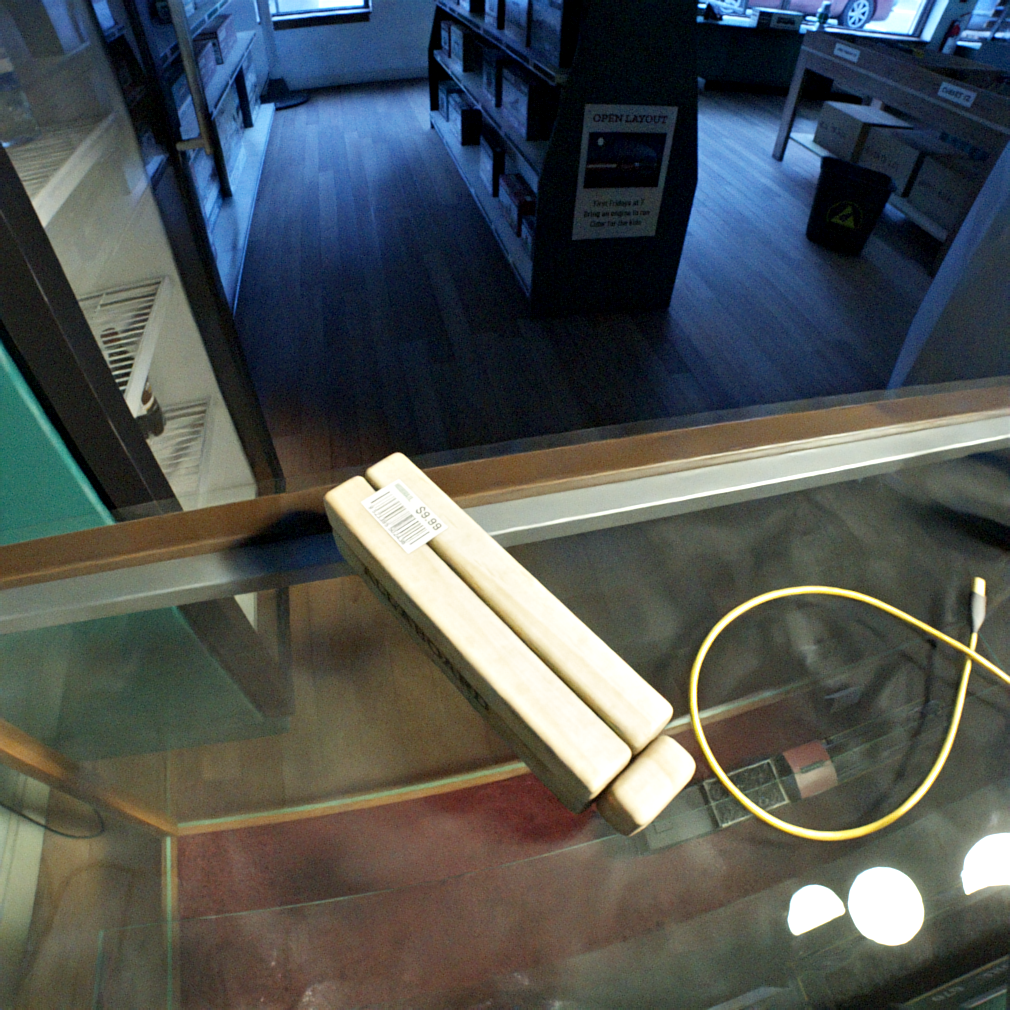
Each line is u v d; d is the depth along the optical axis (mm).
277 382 1854
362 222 2587
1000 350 1108
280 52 4067
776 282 2360
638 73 1485
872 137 2815
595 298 2076
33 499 546
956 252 1449
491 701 222
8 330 410
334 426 1728
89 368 472
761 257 2499
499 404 1799
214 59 2413
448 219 2605
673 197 1822
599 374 1903
